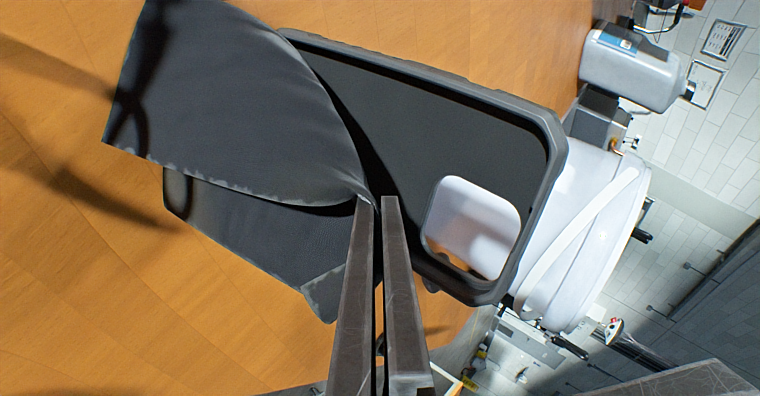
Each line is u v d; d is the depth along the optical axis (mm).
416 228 162
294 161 107
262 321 292
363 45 243
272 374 340
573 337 6631
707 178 3330
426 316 656
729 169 3060
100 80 127
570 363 7912
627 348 6059
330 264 124
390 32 257
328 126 119
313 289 111
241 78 125
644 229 4456
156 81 134
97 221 151
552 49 569
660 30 1844
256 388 329
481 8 337
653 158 3786
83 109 125
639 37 720
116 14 119
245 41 132
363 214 92
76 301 153
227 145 115
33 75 102
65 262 142
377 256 100
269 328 304
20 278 123
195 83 130
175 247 198
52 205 128
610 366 6853
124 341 188
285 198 104
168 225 188
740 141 2824
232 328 266
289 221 131
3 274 116
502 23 386
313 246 127
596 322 5868
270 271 141
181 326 224
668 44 2875
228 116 120
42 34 98
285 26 191
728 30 2395
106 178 148
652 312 5144
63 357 153
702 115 3007
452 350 6584
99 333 171
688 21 2591
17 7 90
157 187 174
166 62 134
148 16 128
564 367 8216
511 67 459
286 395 2364
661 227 4215
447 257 522
